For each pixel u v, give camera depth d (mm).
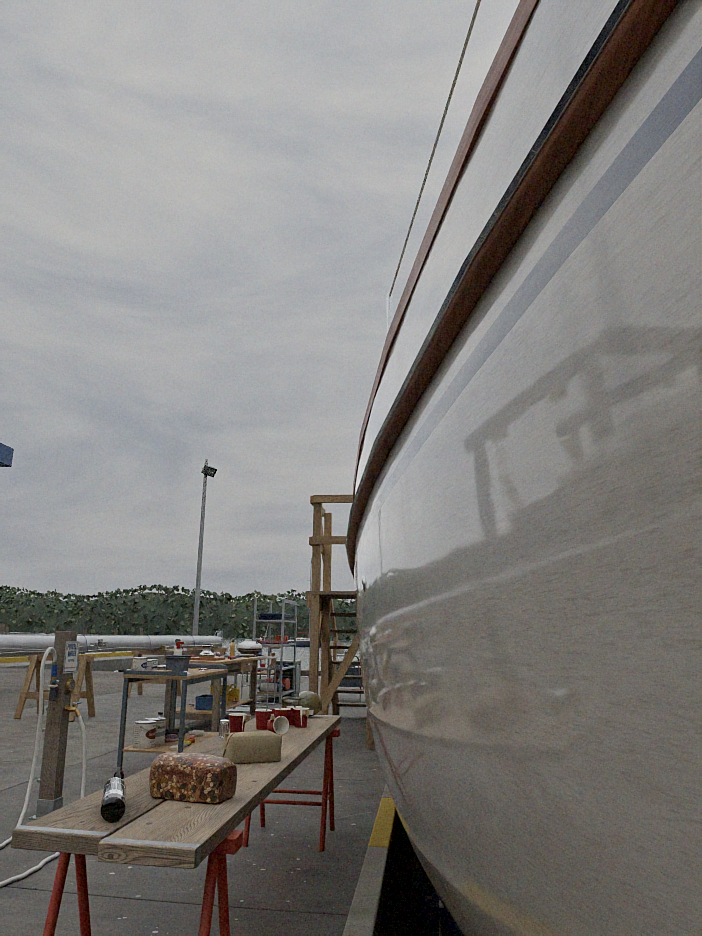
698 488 438
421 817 1448
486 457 784
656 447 476
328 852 3421
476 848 1029
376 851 3176
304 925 2535
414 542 1143
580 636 600
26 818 3874
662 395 465
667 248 454
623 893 594
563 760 663
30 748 6171
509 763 806
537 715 708
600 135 531
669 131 445
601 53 486
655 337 470
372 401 1658
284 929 2496
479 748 907
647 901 558
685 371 441
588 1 552
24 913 2554
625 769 556
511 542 728
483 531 806
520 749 765
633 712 535
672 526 466
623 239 502
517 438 698
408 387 1071
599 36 478
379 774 5398
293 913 2646
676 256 445
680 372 445
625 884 588
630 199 491
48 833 1568
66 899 2712
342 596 7328
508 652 762
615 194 509
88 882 2912
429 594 1067
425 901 5121
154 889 2860
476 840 1016
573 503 593
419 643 1159
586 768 620
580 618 596
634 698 531
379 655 1633
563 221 589
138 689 11731
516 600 726
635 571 510
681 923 515
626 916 596
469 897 1180
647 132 469
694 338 431
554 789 693
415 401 1102
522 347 680
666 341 458
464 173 874
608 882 617
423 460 1065
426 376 1008
